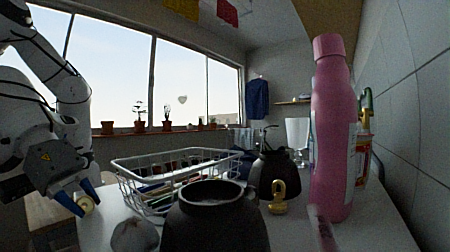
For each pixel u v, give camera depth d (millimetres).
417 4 109
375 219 151
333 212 163
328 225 105
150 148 1584
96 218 171
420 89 145
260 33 2464
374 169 409
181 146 1920
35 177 136
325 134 176
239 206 121
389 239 111
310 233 158
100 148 1166
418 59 139
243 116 3162
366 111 450
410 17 133
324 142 179
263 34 2494
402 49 180
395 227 124
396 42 196
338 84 168
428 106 129
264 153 334
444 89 97
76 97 340
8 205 532
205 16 1961
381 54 290
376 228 135
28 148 137
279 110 2815
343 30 511
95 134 1184
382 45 271
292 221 189
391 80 254
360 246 116
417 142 159
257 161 306
